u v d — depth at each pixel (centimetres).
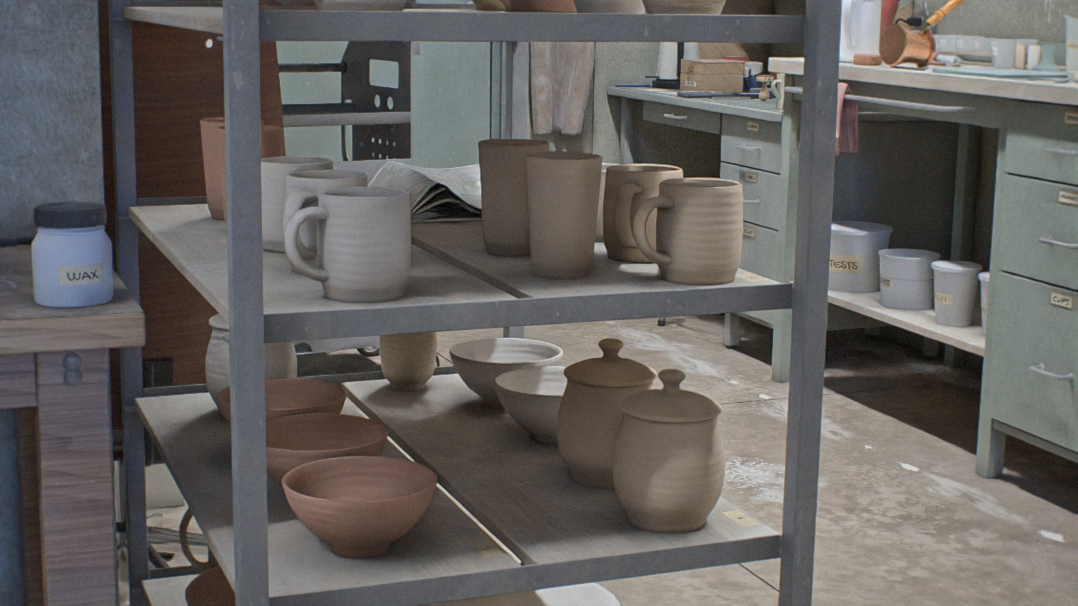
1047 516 334.2
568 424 170.9
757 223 460.7
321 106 446.8
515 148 164.9
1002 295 348.6
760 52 564.4
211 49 219.4
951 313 382.8
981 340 368.6
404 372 210.2
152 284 227.3
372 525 145.3
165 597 204.9
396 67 522.8
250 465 132.2
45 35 182.5
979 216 459.2
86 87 185.2
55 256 143.6
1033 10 431.7
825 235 148.5
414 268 160.0
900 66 382.2
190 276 157.2
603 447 169.0
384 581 143.7
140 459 209.3
